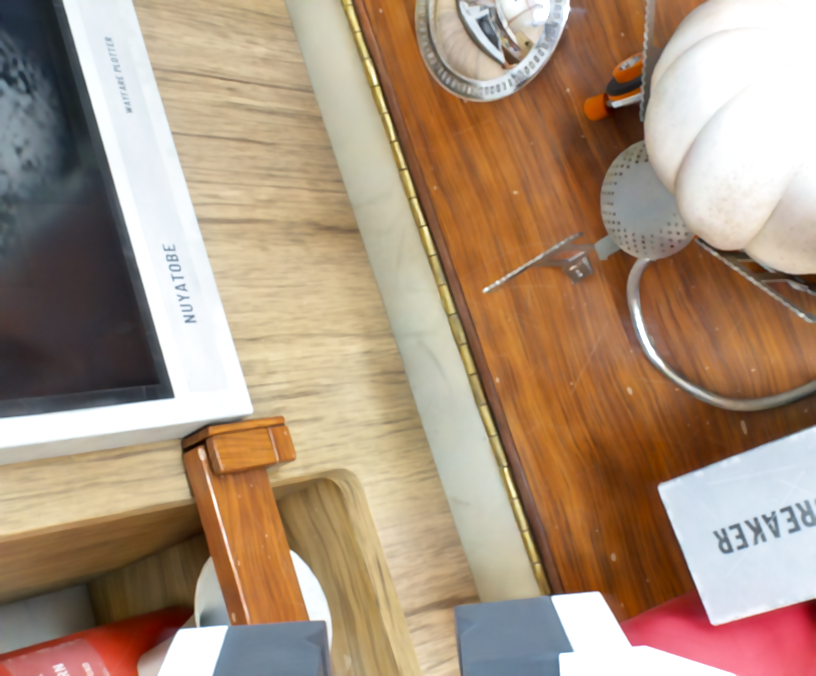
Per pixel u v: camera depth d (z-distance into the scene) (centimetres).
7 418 39.5
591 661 9.7
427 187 57.6
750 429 47.1
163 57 55.0
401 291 59.0
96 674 55.9
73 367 41.9
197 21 57.7
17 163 43.3
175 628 60.5
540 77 52.8
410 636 52.7
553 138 52.5
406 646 52.8
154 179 48.2
